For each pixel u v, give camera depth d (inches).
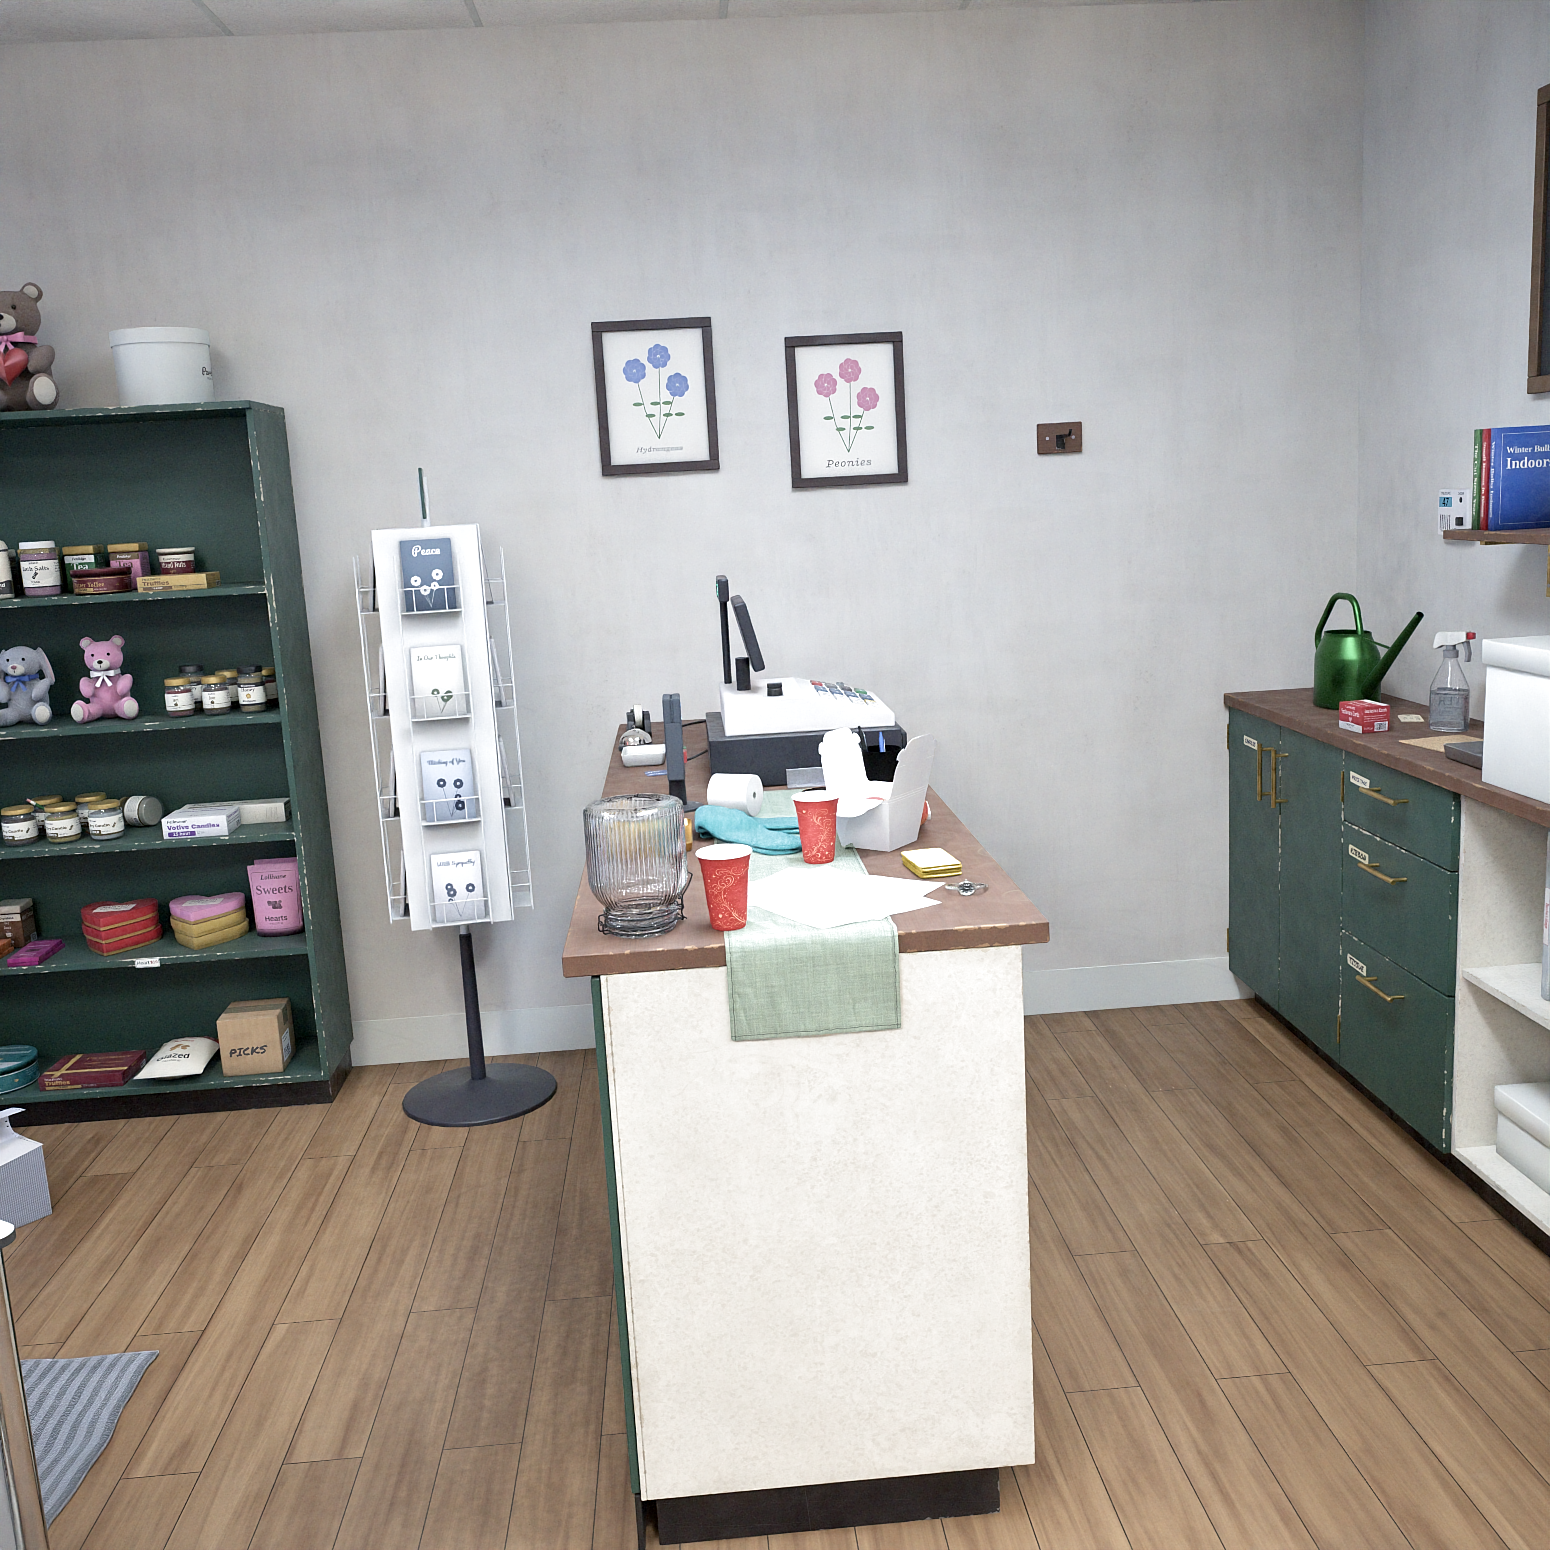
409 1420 100.79
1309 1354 102.73
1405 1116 129.42
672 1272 83.65
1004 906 84.76
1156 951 170.20
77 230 148.81
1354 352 159.81
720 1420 85.47
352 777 160.31
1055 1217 123.58
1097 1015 169.03
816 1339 84.99
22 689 148.25
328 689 158.49
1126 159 154.66
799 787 121.48
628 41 149.30
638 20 148.68
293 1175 139.19
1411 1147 132.64
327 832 159.52
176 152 148.18
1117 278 156.71
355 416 153.79
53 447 151.81
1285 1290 110.83
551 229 151.92
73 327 150.38
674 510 157.73
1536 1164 115.56
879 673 162.33
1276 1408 97.06
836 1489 87.60
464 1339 110.23
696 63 150.11
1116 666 164.03
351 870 162.08
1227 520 162.04
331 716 159.01
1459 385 140.13
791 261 154.11
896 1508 88.10
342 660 158.06
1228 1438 94.33
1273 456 161.17
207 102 147.58
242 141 148.43
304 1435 99.77
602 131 150.61
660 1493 86.02
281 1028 154.78
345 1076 162.03
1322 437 161.17
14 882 159.29
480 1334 110.78
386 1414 101.60
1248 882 162.95
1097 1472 91.79
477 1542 88.57
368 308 152.03
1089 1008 170.64
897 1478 87.75
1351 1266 113.64
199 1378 107.06
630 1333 84.13
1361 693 148.17
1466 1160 120.90
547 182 151.10
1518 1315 106.02
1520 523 123.16
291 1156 143.34
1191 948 170.44
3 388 143.38
